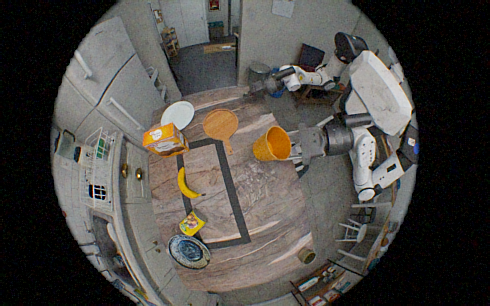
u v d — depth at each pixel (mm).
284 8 498
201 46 2618
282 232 392
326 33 674
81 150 236
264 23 740
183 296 246
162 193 450
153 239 471
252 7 538
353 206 948
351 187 1125
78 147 214
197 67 2047
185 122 591
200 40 2629
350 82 208
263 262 330
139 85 574
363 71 119
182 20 1711
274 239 380
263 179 489
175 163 508
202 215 408
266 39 962
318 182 1202
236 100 652
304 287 391
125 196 414
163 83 1245
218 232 397
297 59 1260
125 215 351
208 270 306
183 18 1641
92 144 386
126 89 433
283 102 1667
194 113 615
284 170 504
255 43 1018
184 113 615
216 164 512
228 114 605
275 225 408
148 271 231
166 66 1055
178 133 429
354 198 1043
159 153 450
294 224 403
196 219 354
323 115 1623
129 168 518
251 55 1194
